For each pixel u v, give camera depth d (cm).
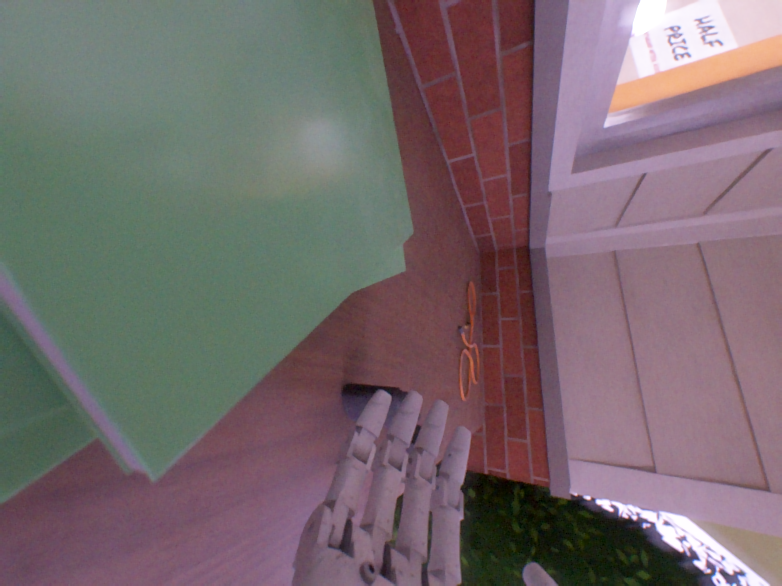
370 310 27.9
